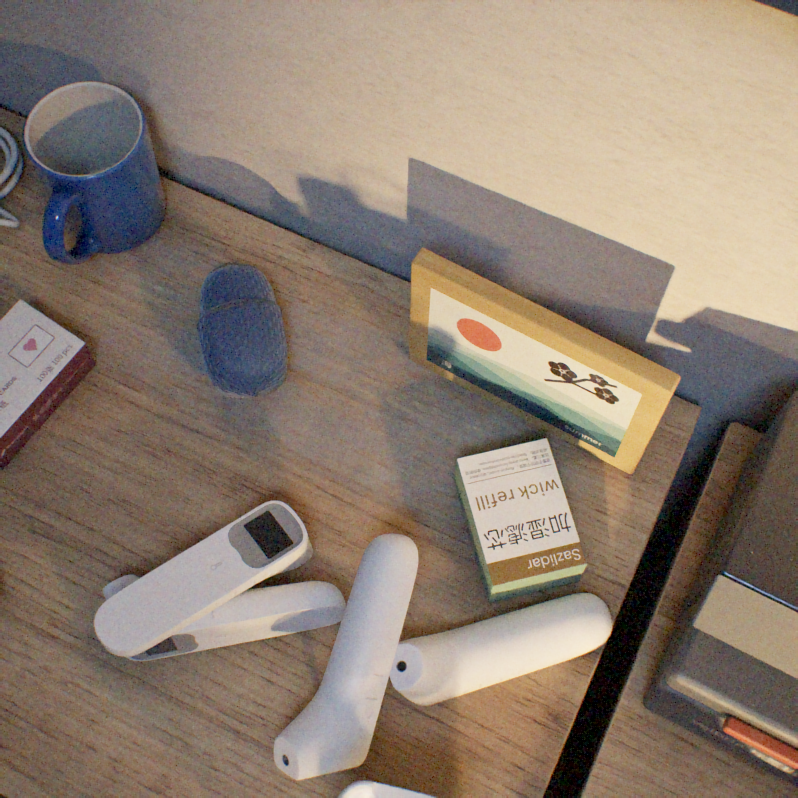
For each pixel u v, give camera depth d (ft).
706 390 2.695
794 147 1.940
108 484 2.574
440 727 2.368
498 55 2.077
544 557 2.389
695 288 2.388
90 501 2.558
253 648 2.430
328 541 2.525
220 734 2.359
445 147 2.372
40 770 2.328
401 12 2.097
